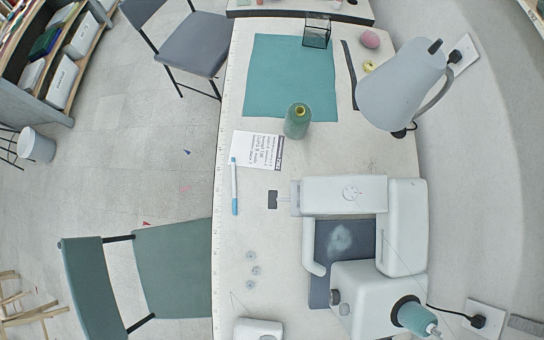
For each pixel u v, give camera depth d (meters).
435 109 0.470
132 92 1.411
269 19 0.621
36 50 0.901
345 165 0.517
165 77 1.433
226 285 0.456
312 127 0.538
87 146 1.320
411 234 0.276
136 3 0.636
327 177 0.324
